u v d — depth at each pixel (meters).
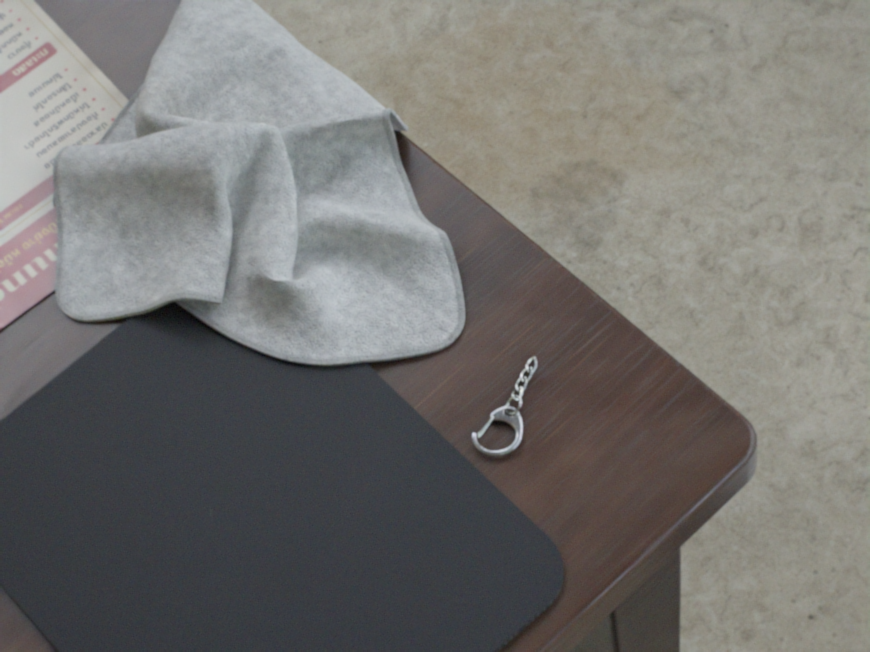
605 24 2.179
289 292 1.147
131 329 1.169
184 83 1.224
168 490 1.119
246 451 1.125
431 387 1.136
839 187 2.055
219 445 1.129
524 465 1.108
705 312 2.005
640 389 1.122
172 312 1.172
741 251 2.033
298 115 1.217
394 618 1.071
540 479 1.103
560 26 2.184
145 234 1.191
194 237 1.176
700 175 2.079
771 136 2.092
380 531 1.095
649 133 2.109
